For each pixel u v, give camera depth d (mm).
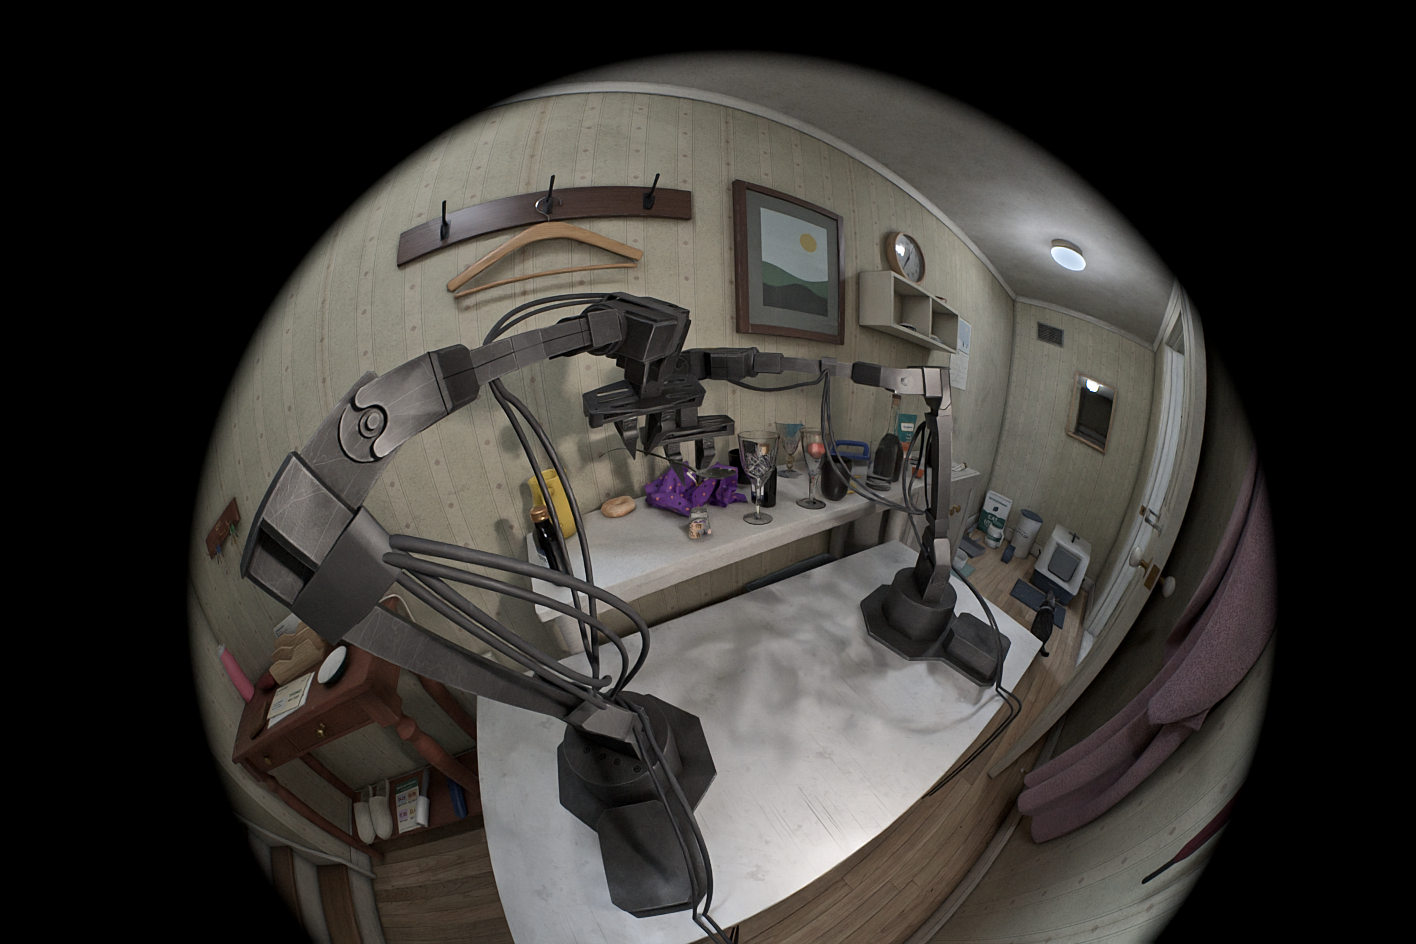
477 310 380
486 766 358
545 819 314
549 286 437
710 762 385
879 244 694
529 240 319
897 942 522
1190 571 262
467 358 92
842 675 497
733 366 368
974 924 364
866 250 698
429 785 719
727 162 350
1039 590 1776
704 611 623
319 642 359
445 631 704
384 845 551
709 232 508
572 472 726
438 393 74
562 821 316
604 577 561
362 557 60
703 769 377
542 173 203
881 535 1215
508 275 368
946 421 353
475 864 661
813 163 395
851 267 728
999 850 600
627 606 174
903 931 547
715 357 363
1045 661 1289
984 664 446
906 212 609
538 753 388
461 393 89
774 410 934
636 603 1043
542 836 296
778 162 378
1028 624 1521
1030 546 2019
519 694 181
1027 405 1693
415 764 784
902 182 472
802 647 547
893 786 349
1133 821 160
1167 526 260
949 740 387
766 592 664
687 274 569
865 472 1007
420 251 183
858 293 805
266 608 243
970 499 1288
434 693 666
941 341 1054
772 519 718
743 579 1255
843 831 312
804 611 617
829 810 335
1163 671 224
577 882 257
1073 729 741
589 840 302
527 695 188
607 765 308
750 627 587
